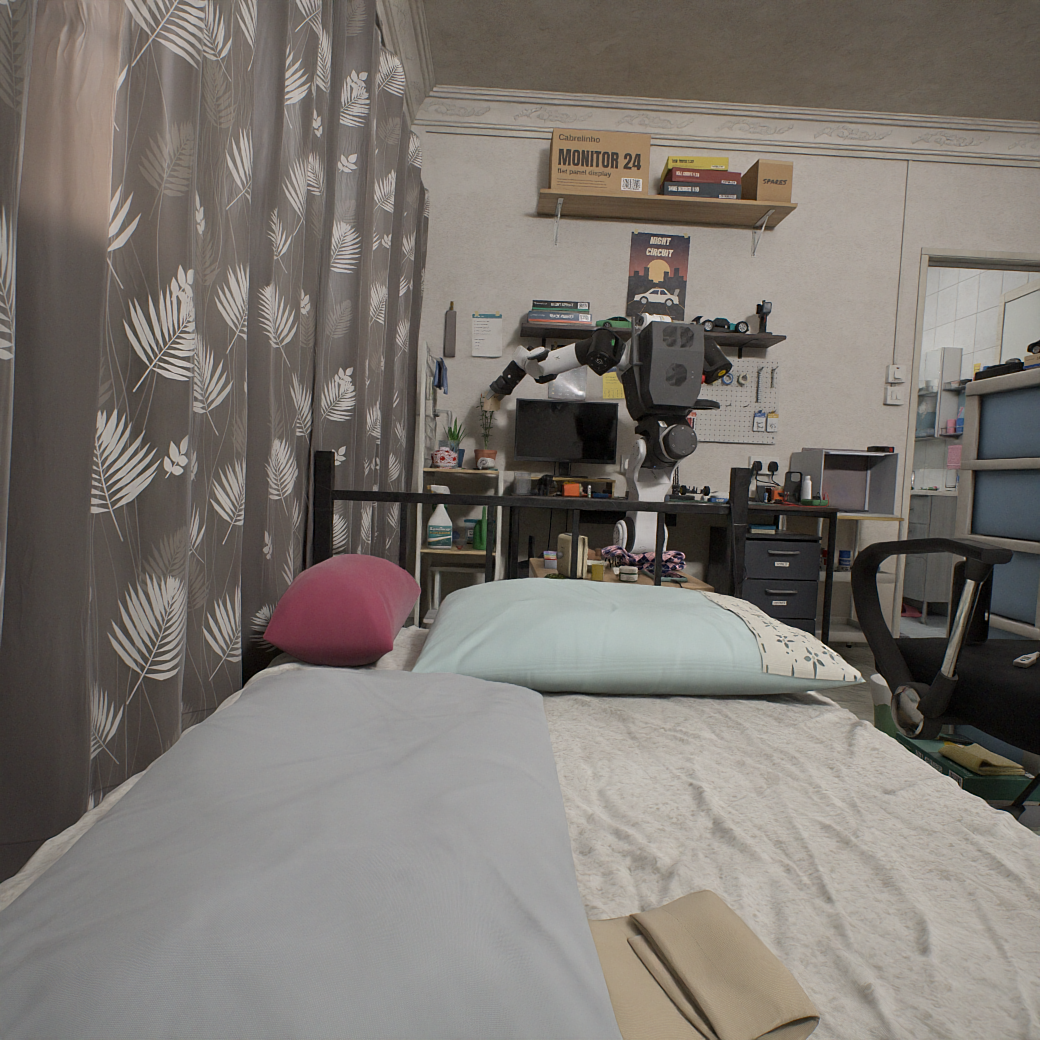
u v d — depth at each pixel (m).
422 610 3.353
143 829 0.425
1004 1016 0.388
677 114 3.166
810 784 0.681
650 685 0.917
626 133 3.049
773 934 0.454
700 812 0.615
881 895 0.501
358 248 1.550
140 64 0.685
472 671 0.900
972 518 1.914
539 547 3.352
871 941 0.448
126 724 0.728
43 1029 0.280
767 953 0.393
